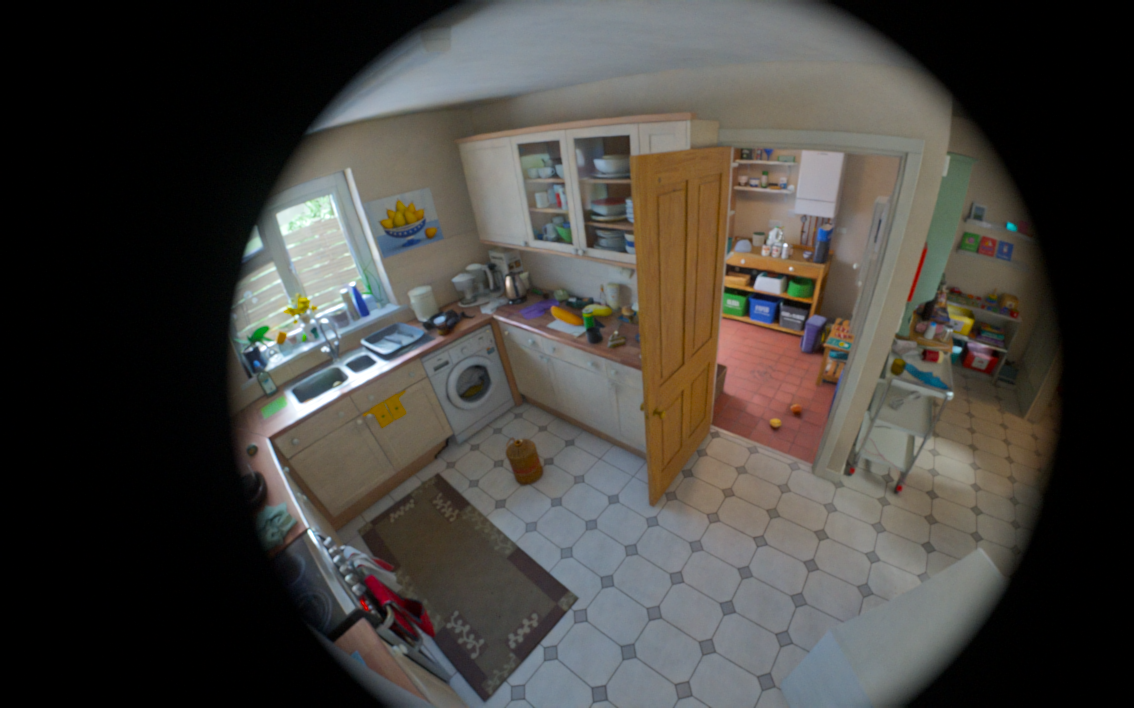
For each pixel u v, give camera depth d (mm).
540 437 2956
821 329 3677
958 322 3232
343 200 2240
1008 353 3298
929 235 1964
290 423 1792
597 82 1975
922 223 1474
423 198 2568
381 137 2185
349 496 2217
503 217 2571
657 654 1662
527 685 1549
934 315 2558
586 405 2709
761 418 3036
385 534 2219
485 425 3069
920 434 2058
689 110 1794
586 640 1725
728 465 2635
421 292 2640
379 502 2440
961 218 3031
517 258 3135
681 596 1896
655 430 2023
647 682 1559
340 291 2379
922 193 1416
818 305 4255
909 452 2371
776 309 4224
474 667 1601
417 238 2632
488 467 2707
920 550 1983
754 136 1681
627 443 2636
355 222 2358
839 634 1051
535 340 2649
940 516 2152
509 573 2020
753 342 4071
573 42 1084
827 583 1892
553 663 1634
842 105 1417
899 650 979
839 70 1346
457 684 1532
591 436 2942
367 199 2262
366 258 2504
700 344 2229
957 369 3419
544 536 2226
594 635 1744
